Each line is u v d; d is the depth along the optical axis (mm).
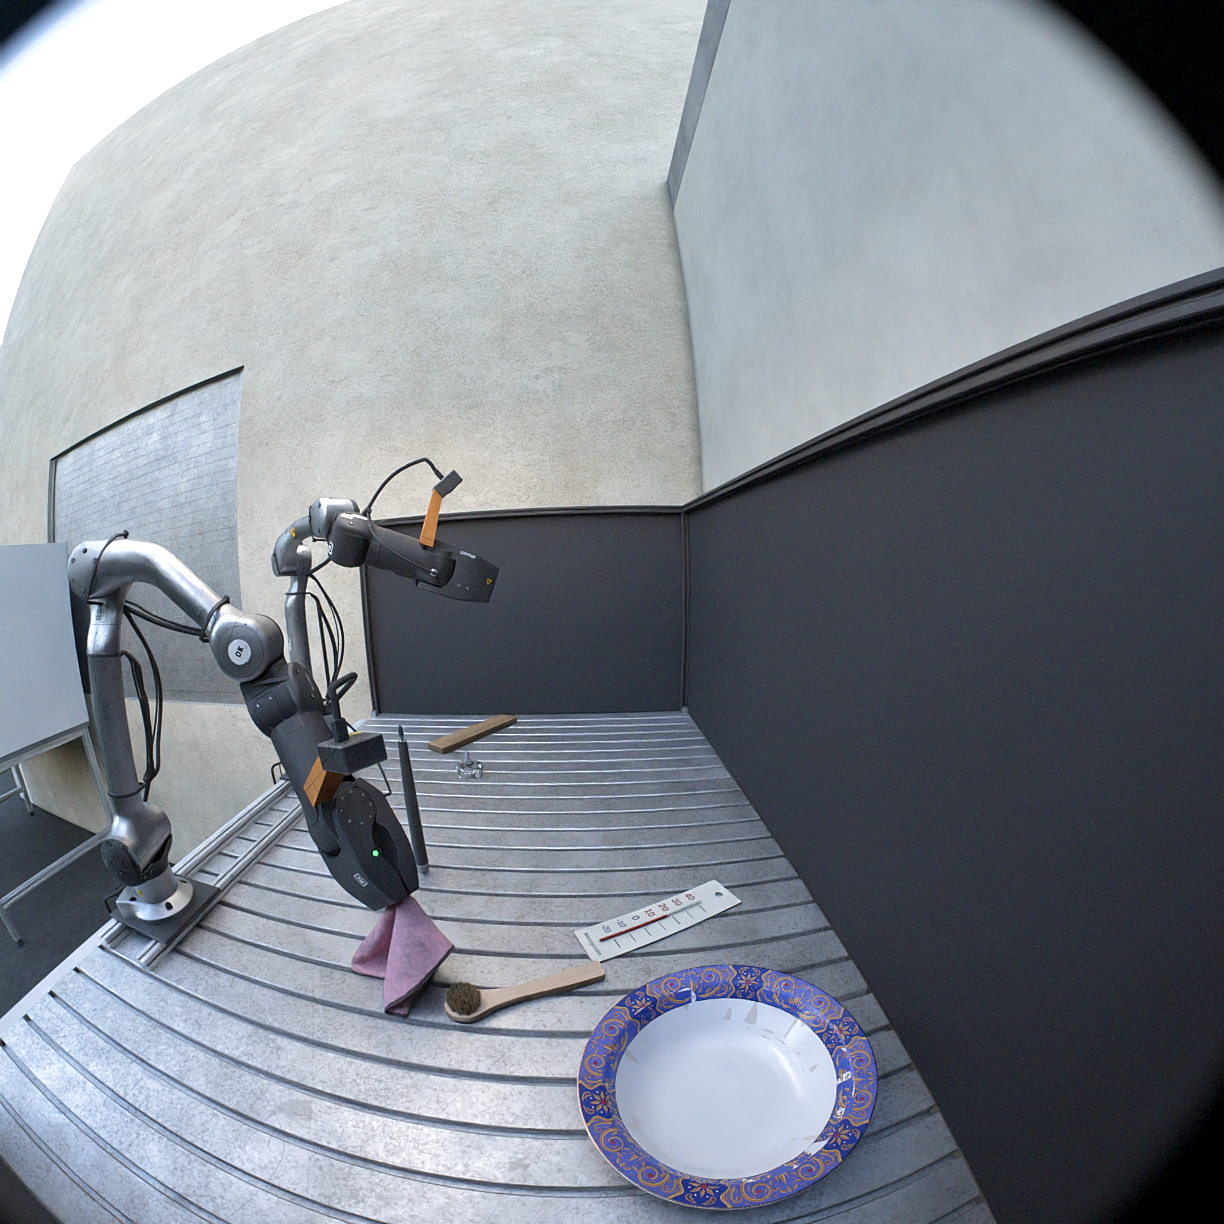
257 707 423
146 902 393
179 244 1148
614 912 536
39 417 1315
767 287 645
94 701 361
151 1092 178
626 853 668
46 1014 184
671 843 685
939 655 312
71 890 1248
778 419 726
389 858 418
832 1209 119
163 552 380
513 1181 192
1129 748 115
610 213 1125
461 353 1249
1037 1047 106
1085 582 153
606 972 434
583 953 467
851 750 458
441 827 761
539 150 1071
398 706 1387
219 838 618
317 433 1311
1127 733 118
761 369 758
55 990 223
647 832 723
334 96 976
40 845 1454
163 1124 151
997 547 234
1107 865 113
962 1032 185
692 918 505
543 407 1271
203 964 381
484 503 1332
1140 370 73
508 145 1068
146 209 1081
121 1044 212
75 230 1057
